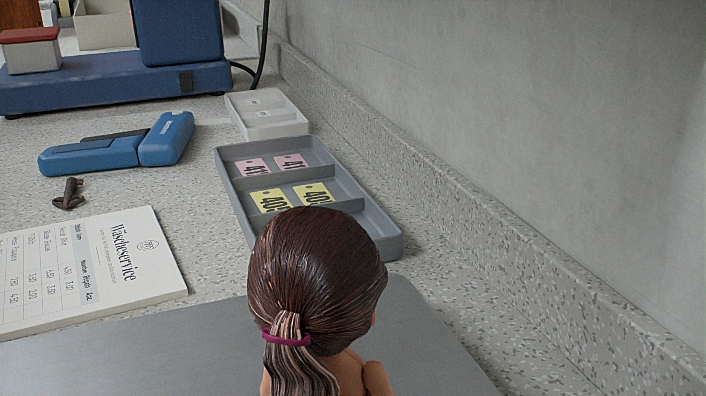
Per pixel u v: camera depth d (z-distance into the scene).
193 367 0.310
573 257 0.366
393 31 0.566
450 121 0.487
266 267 0.169
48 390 0.298
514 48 0.390
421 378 0.297
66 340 0.333
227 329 0.337
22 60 0.834
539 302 0.379
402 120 0.578
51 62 0.845
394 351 0.315
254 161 0.641
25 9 1.412
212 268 0.465
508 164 0.417
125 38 1.226
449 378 0.296
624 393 0.317
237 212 0.523
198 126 0.768
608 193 0.329
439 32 0.482
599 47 0.319
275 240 0.171
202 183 0.609
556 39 0.350
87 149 0.636
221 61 0.872
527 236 0.385
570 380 0.345
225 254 0.483
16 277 0.451
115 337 0.334
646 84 0.293
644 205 0.306
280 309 0.167
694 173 0.275
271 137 0.709
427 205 0.515
